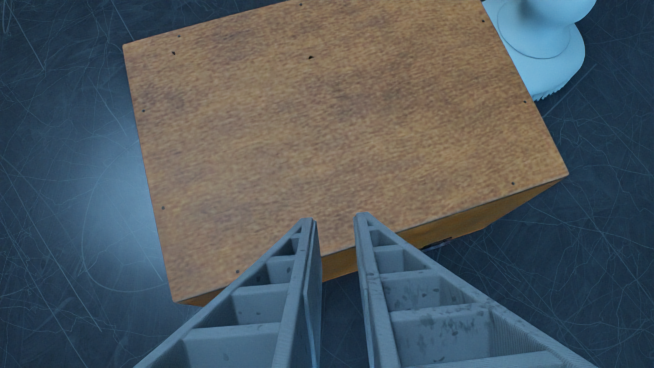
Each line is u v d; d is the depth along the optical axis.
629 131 0.327
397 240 0.111
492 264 0.294
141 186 0.304
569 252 0.297
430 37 0.211
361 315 0.282
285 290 0.091
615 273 0.293
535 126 0.198
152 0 0.352
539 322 0.283
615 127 0.328
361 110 0.198
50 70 0.331
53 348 0.269
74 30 0.342
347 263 0.230
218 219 0.181
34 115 0.319
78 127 0.316
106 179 0.305
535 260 0.295
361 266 0.101
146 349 0.272
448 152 0.192
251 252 0.177
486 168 0.191
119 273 0.285
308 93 0.199
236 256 0.176
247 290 0.093
